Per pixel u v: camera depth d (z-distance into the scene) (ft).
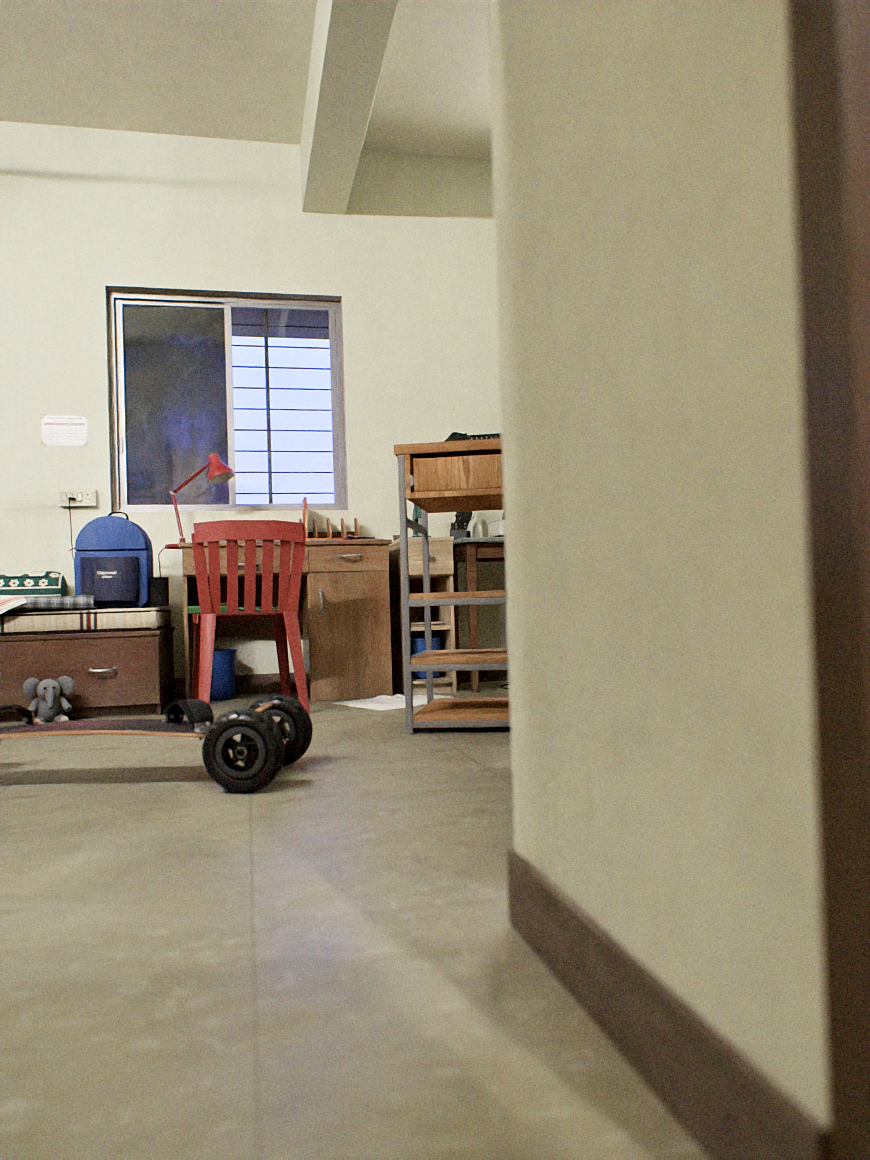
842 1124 1.758
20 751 9.292
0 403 14.102
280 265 15.105
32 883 4.704
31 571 14.143
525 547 3.672
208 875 4.750
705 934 2.292
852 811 1.704
